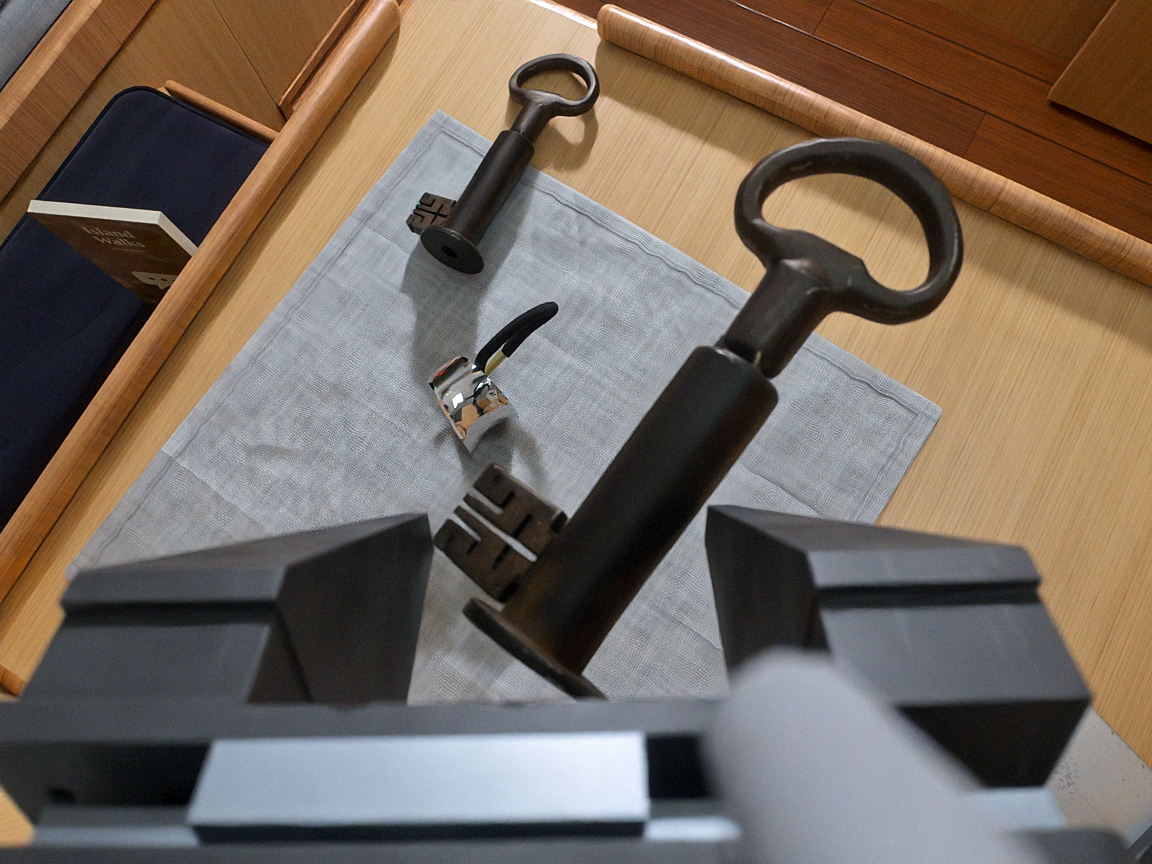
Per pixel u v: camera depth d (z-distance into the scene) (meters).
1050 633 0.093
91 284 0.907
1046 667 0.090
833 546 0.106
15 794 0.089
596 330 0.481
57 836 0.081
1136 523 0.441
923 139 1.438
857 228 0.489
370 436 0.473
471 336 0.484
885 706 0.088
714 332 0.477
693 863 0.072
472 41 0.533
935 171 0.476
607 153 0.509
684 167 0.504
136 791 0.088
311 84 1.325
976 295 0.475
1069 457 0.451
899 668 0.091
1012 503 0.447
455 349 0.483
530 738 0.082
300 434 0.476
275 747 0.082
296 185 0.515
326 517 0.464
